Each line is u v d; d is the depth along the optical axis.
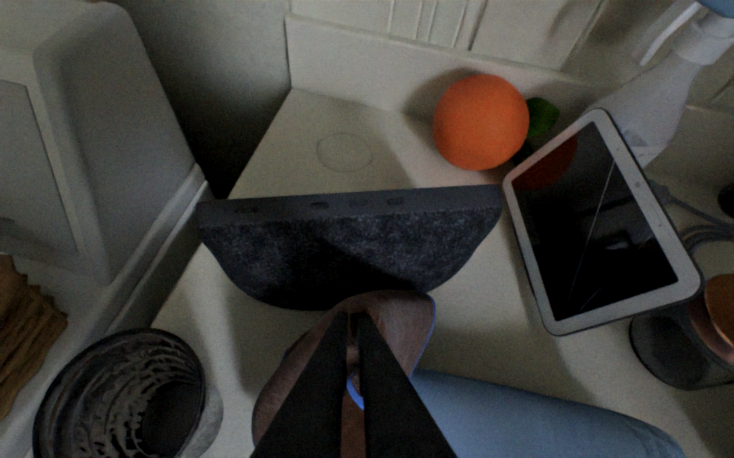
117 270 0.314
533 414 0.241
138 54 0.277
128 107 0.280
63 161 0.252
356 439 0.227
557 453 0.226
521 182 0.368
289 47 0.422
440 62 0.391
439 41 0.386
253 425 0.229
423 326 0.226
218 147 0.634
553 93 0.387
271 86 0.494
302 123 0.439
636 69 0.360
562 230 0.315
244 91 0.513
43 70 0.219
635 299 0.253
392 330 0.170
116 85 0.264
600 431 0.230
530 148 0.391
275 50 0.446
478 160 0.367
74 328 0.293
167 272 0.386
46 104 0.231
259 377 0.284
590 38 0.348
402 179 0.403
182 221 0.391
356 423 0.231
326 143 0.424
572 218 0.309
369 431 0.076
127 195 0.303
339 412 0.085
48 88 0.225
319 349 0.115
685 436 0.283
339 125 0.441
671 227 0.243
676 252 0.238
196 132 0.616
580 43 0.354
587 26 0.344
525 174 0.366
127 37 0.263
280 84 0.487
